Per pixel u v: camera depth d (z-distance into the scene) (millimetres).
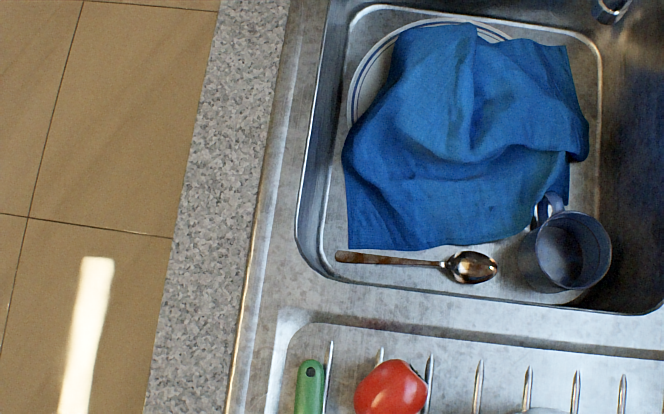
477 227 732
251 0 633
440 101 717
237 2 633
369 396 506
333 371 555
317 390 535
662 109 635
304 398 532
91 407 1397
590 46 806
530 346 558
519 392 550
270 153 592
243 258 574
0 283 1462
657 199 623
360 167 741
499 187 735
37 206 1505
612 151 741
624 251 677
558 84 787
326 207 758
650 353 553
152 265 1473
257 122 603
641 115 680
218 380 549
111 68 1588
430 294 564
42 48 1603
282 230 577
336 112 784
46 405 1397
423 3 806
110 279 1465
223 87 611
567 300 733
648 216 636
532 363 556
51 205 1506
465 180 734
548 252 742
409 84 715
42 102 1568
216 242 577
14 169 1527
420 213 731
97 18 1622
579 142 739
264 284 566
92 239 1487
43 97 1571
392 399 498
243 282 568
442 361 557
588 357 557
